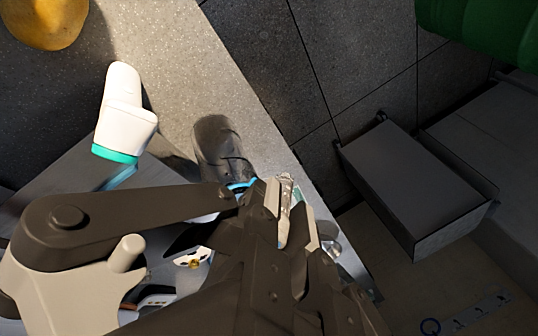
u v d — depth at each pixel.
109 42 0.264
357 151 1.771
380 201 1.527
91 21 0.248
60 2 0.196
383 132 1.764
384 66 1.589
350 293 0.097
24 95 0.269
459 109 2.019
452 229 1.386
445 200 1.375
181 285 0.674
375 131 1.795
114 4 0.245
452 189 1.389
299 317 0.069
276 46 1.265
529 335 1.600
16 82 0.259
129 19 0.257
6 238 0.296
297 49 1.314
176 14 0.269
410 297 1.990
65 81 0.274
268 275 0.064
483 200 1.299
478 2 1.068
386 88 1.724
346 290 0.100
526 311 1.664
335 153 2.006
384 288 2.099
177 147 0.382
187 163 0.368
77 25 0.218
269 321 0.051
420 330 1.862
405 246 1.608
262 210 0.096
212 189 0.086
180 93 0.328
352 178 1.952
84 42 0.257
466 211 1.306
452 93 2.018
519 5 0.940
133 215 0.056
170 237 0.068
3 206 0.268
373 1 1.279
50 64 0.259
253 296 0.055
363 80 1.607
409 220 1.400
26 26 0.198
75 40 0.253
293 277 0.103
